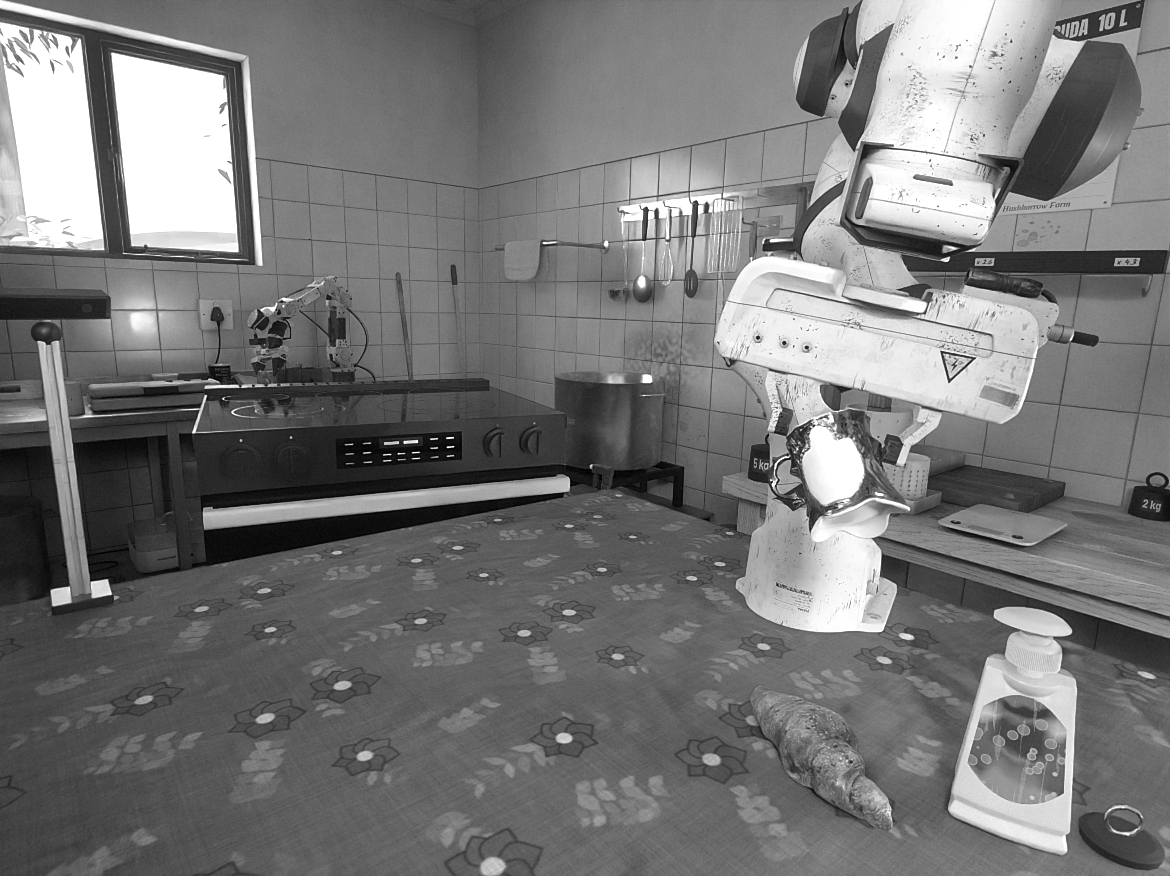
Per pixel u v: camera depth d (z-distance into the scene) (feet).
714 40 7.553
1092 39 5.037
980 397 1.469
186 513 7.877
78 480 8.579
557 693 2.173
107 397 7.319
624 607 2.800
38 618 2.595
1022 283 1.430
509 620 2.663
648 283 8.519
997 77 1.260
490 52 10.717
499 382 11.565
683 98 7.965
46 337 2.500
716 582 3.073
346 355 9.397
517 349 11.055
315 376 9.789
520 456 5.214
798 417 2.553
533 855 1.535
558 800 1.707
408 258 10.820
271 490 4.500
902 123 1.341
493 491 5.032
